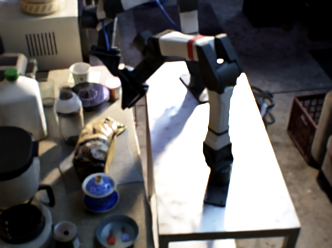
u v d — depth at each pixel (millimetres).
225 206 1380
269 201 1391
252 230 1316
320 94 2902
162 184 1456
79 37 2042
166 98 1797
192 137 1620
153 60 1446
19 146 1167
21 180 1135
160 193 1428
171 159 1540
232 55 1224
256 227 1320
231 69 1215
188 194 1421
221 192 1410
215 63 1198
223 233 1320
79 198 1475
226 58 1229
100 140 1470
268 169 1492
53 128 1742
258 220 1339
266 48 3861
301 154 2892
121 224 1387
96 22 1599
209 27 4156
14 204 1168
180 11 1598
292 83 3471
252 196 1408
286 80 3503
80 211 1434
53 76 2008
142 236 1356
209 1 4561
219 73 1198
